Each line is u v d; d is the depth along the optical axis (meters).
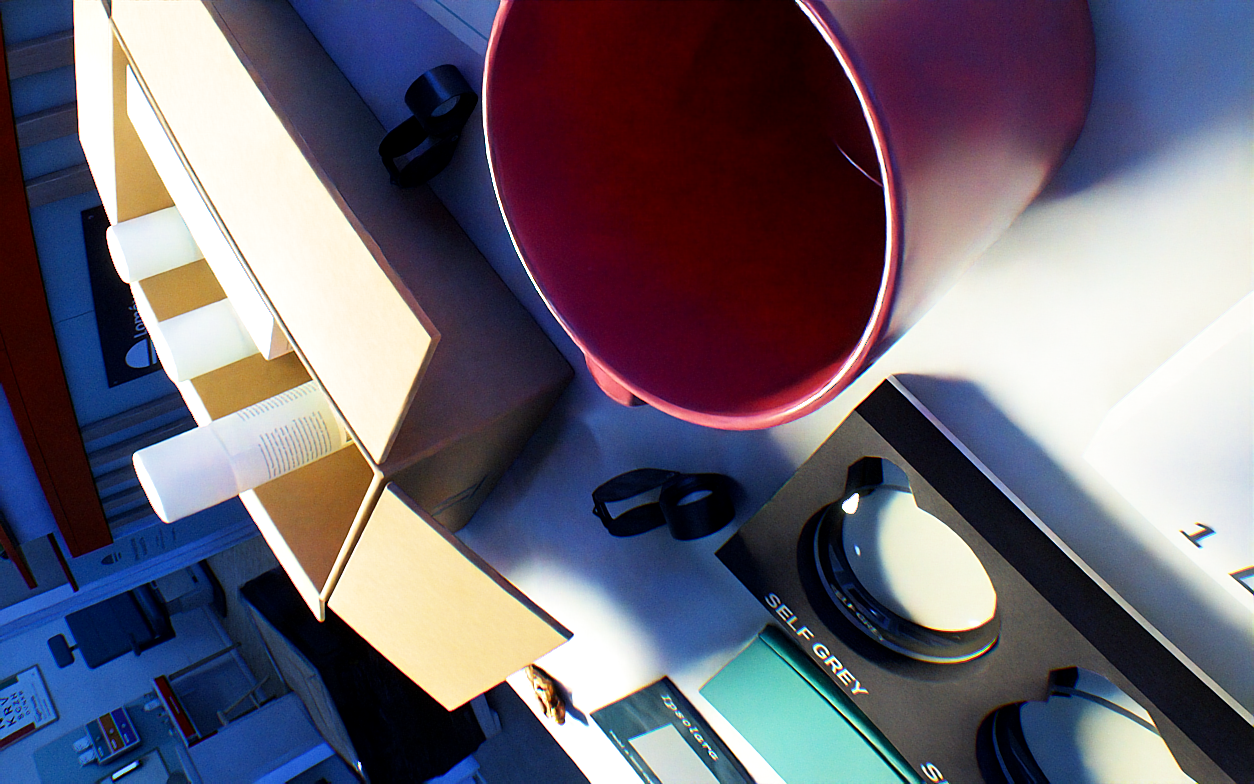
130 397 2.226
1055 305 0.173
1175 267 0.149
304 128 0.378
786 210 0.192
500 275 0.349
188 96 0.328
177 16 0.318
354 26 0.391
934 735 0.196
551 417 0.345
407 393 0.245
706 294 0.168
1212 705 0.153
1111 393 0.164
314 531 0.409
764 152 0.202
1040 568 0.171
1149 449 0.142
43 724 5.149
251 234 0.310
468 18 0.325
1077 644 0.160
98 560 2.707
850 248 0.182
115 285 1.917
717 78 0.198
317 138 0.376
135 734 5.149
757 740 0.278
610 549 0.335
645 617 0.327
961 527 0.181
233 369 0.464
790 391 0.129
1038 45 0.132
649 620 0.326
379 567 0.315
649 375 0.148
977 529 0.178
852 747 0.239
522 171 0.166
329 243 0.259
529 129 0.167
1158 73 0.146
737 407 0.133
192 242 0.452
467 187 0.352
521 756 2.323
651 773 0.349
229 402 0.449
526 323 0.335
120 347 2.062
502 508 0.396
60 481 2.231
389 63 0.375
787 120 0.210
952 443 0.199
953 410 0.201
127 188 0.477
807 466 0.219
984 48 0.119
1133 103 0.151
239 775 3.319
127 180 0.473
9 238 1.614
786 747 0.266
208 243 0.366
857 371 0.110
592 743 0.392
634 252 0.172
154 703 5.382
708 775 0.312
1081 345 0.169
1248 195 0.135
